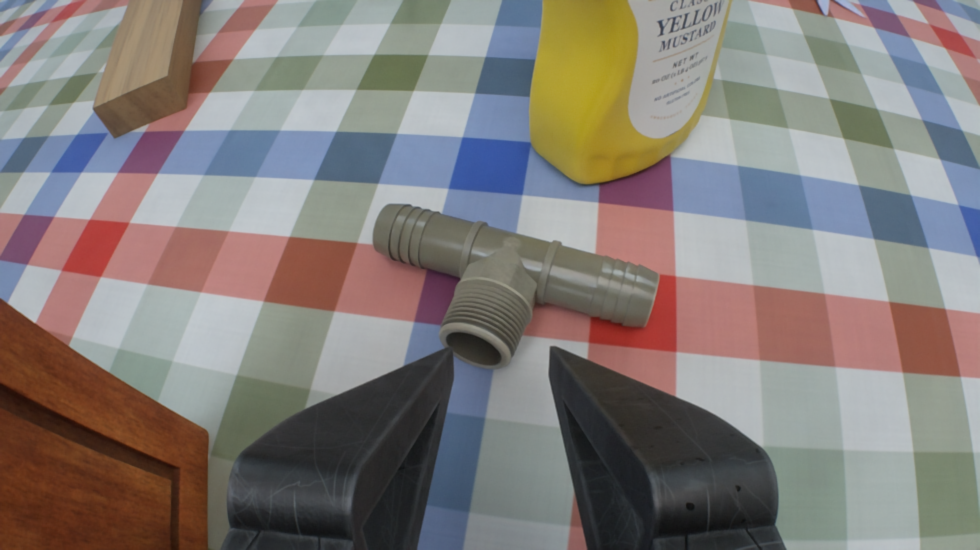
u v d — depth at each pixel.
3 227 0.235
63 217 0.233
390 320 0.193
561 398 0.129
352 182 0.229
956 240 0.199
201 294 0.203
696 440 0.077
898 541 0.140
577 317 0.190
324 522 0.067
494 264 0.173
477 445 0.169
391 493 0.108
